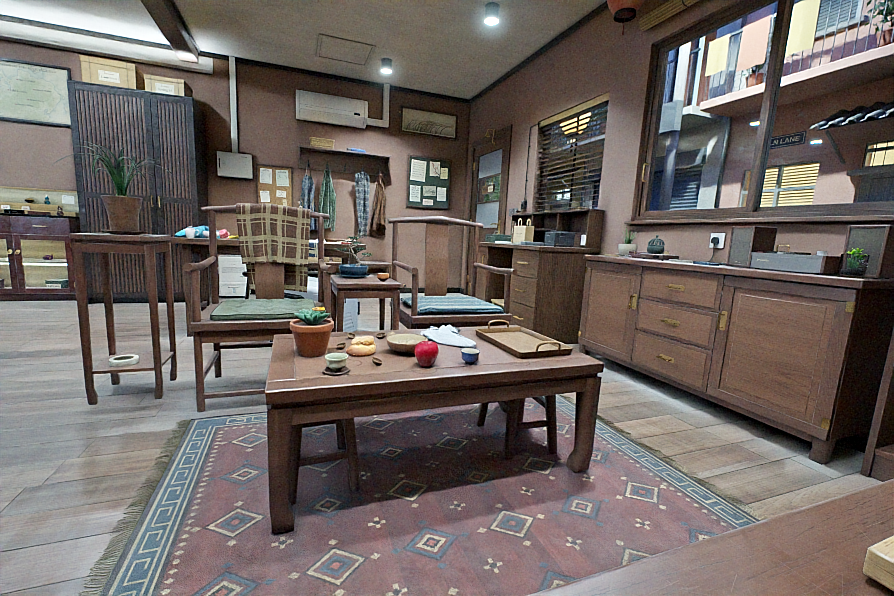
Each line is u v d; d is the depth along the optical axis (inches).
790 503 53.62
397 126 210.10
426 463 58.45
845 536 10.75
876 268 60.68
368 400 44.52
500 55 165.41
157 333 73.85
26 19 153.77
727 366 76.55
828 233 74.47
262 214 86.15
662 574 9.21
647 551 43.67
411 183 217.15
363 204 208.71
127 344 108.51
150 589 36.30
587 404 55.84
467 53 165.05
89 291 156.24
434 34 150.76
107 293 78.69
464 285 230.87
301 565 39.68
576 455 57.98
